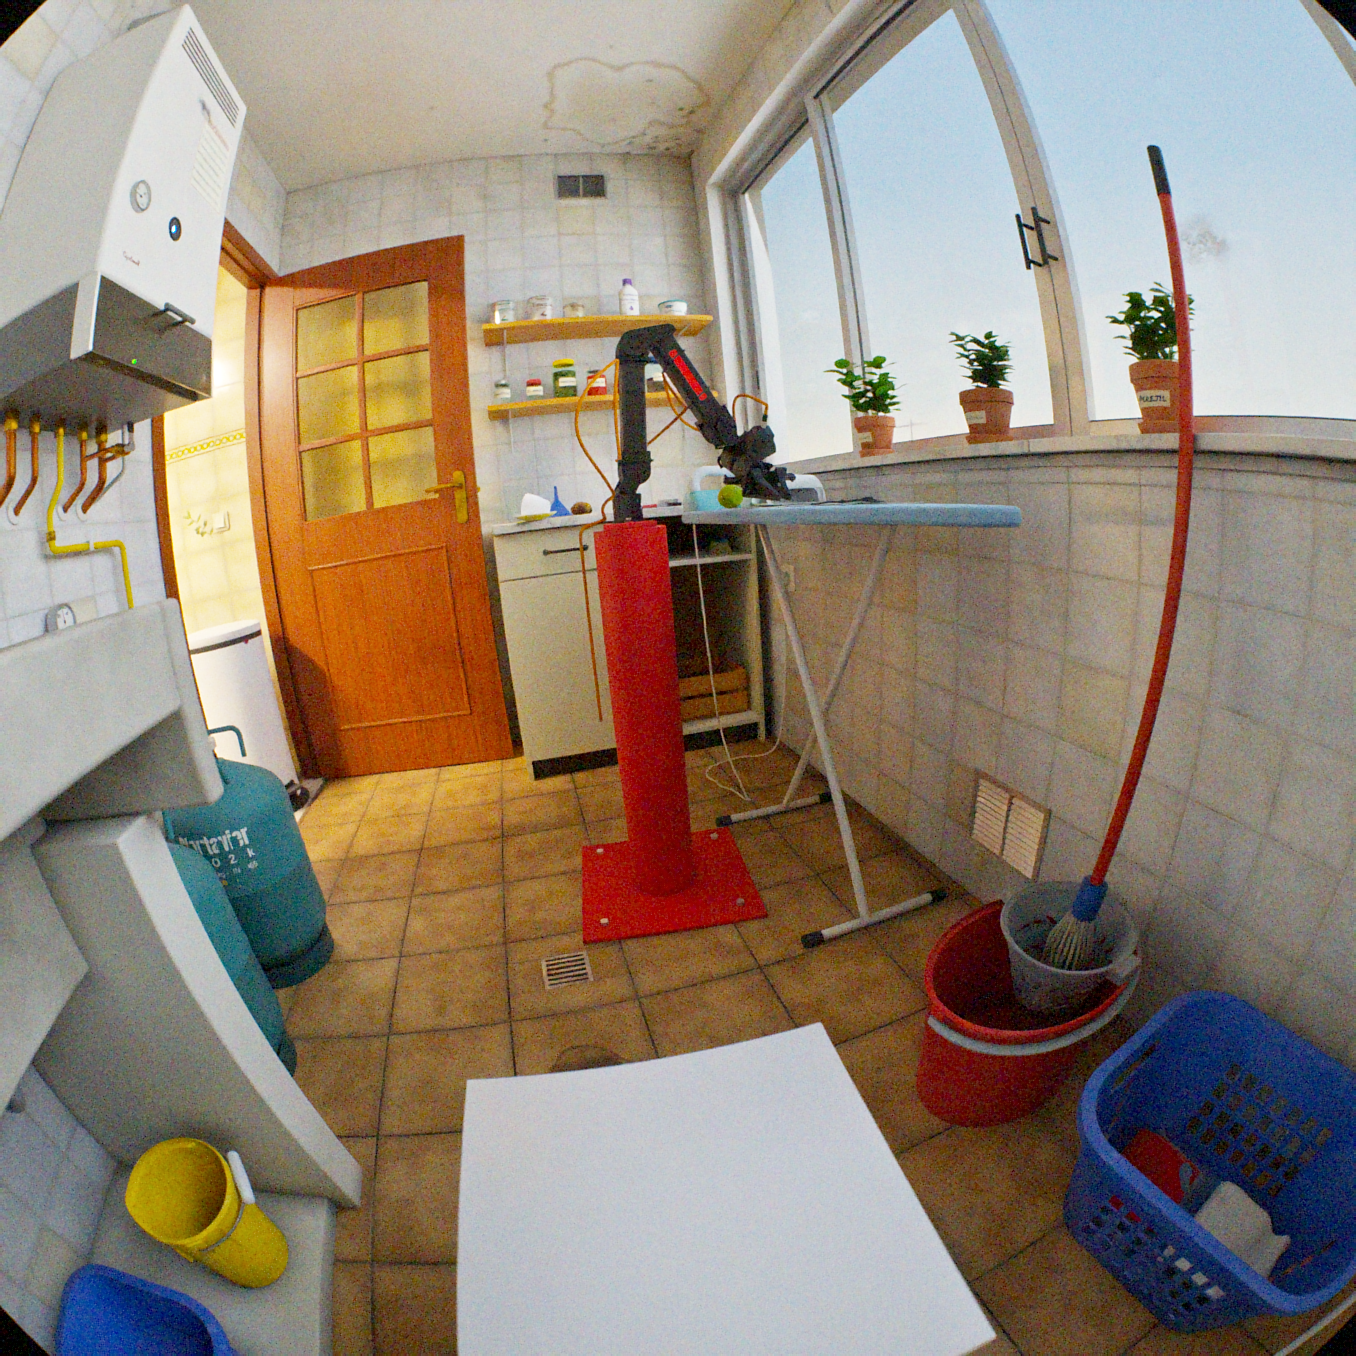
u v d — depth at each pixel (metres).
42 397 0.478
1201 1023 0.505
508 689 2.408
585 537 1.887
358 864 1.538
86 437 0.673
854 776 1.729
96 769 0.398
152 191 0.460
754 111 1.418
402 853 1.602
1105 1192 0.371
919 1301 0.230
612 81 1.402
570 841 1.649
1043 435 0.933
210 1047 0.439
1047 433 0.922
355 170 1.615
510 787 2.020
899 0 0.719
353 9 0.713
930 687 1.318
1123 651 0.781
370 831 1.731
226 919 0.730
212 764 0.459
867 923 1.173
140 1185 0.321
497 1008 1.021
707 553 2.239
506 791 1.990
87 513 0.768
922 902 1.209
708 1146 0.405
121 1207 0.344
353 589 1.989
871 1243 0.290
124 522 0.922
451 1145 0.700
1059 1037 0.562
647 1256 0.300
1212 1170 0.395
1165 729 0.711
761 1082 0.470
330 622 1.999
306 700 2.048
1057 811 0.958
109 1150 0.413
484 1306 0.245
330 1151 0.559
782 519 0.998
